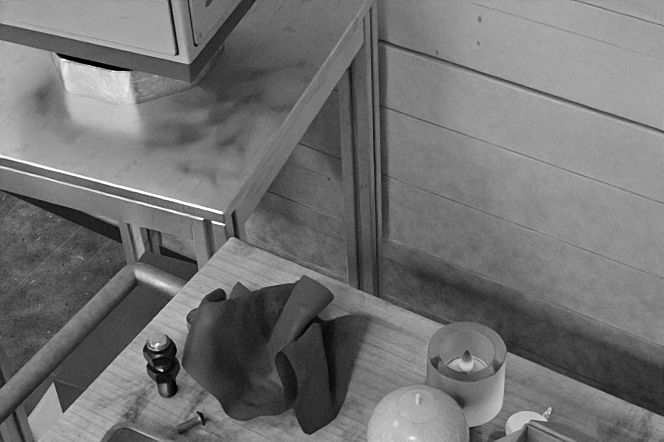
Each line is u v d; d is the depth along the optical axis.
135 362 1.118
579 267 1.696
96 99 1.396
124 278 1.199
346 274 1.990
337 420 1.063
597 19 1.437
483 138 1.651
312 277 1.184
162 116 1.370
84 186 1.313
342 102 1.622
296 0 1.520
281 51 1.446
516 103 1.584
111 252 2.283
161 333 1.048
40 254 2.287
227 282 1.184
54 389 1.878
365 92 1.596
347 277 1.993
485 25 1.534
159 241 2.216
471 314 1.884
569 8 1.448
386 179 1.797
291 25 1.483
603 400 1.066
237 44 1.460
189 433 1.059
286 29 1.477
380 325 1.137
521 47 1.525
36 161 1.324
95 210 1.335
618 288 1.686
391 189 1.804
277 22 1.488
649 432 1.040
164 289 1.192
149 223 1.314
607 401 1.065
